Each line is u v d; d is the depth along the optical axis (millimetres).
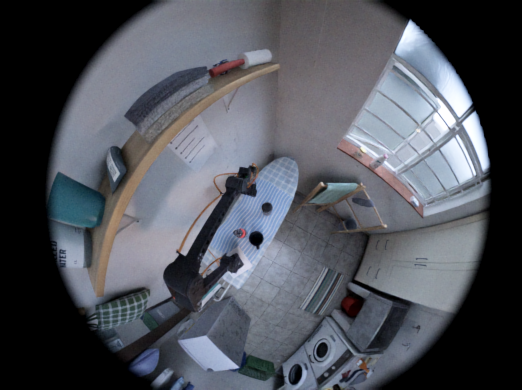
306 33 219
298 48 306
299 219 1655
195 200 499
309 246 1521
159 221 333
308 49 292
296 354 803
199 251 246
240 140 594
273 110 714
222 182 649
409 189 578
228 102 365
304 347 854
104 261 62
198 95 144
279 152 1192
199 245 257
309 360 589
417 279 384
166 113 116
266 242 740
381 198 811
